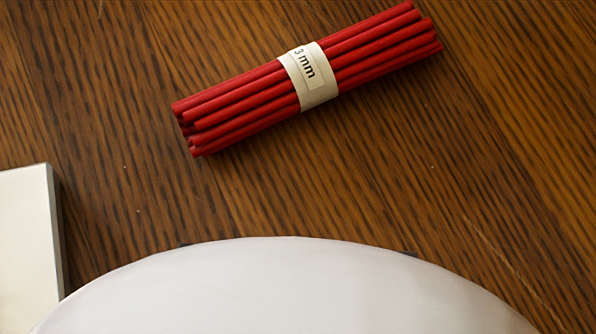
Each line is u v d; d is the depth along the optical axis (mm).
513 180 277
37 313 259
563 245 267
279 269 106
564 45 295
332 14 306
